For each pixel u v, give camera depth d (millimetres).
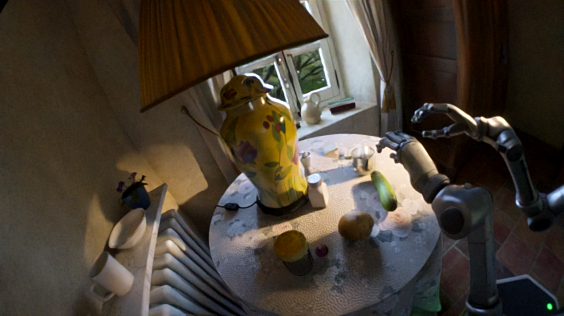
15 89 204
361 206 554
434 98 1132
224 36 241
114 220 562
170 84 261
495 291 247
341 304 365
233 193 794
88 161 520
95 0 477
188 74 251
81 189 447
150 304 421
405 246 415
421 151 363
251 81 439
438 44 877
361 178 642
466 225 248
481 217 248
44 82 327
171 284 492
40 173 292
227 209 715
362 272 406
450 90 978
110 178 627
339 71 1487
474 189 295
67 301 240
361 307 347
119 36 640
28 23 195
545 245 594
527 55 832
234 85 432
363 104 1442
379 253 427
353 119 1372
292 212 610
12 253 148
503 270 684
